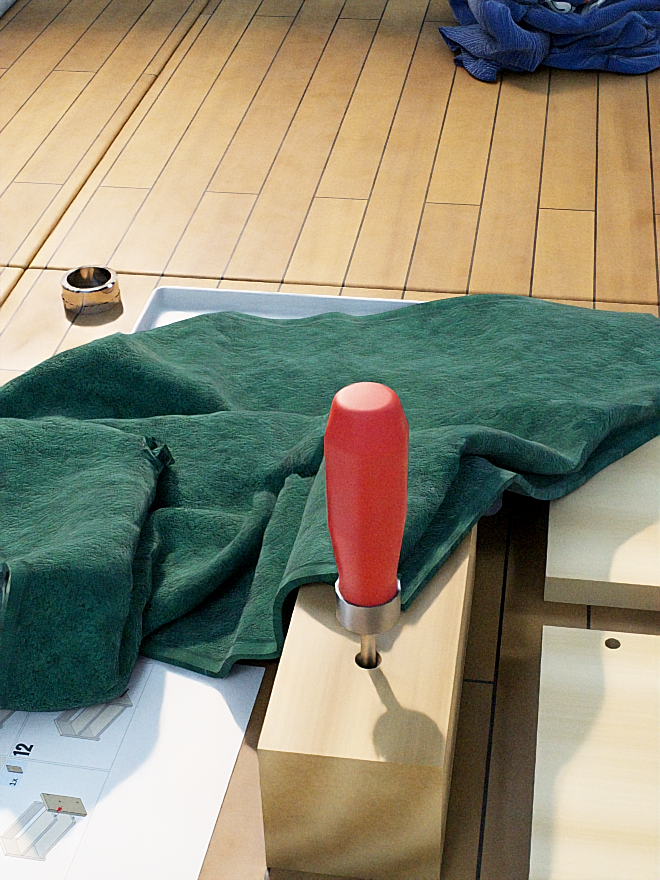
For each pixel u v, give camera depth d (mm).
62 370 804
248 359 866
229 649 669
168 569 711
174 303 940
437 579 612
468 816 595
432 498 634
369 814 548
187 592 684
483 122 1180
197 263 992
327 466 511
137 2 1443
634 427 783
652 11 1258
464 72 1270
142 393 809
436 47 1322
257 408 828
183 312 932
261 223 1040
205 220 1045
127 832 592
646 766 595
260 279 973
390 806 543
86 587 643
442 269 978
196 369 835
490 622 691
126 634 659
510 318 886
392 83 1253
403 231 1025
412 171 1106
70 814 600
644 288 951
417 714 548
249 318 906
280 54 1316
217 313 895
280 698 557
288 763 538
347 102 1220
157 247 1013
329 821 554
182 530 727
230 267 987
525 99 1217
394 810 544
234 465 765
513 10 1226
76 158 1139
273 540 681
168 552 720
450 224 1032
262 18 1397
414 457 657
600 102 1208
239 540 699
